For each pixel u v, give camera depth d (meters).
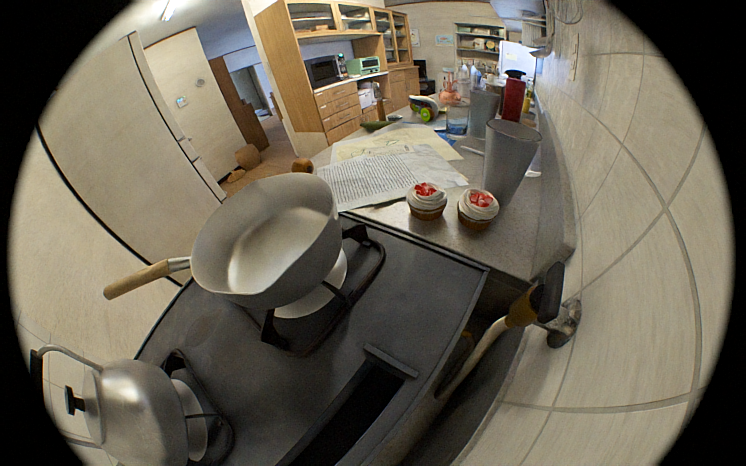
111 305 0.356
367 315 0.258
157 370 0.166
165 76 1.002
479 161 0.429
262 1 0.622
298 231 0.300
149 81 0.397
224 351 0.246
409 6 1.922
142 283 0.171
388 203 0.373
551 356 0.123
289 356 0.231
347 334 0.247
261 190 0.284
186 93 1.400
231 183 2.452
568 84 0.217
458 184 0.381
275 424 0.183
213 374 0.225
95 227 0.466
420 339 0.231
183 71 1.151
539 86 0.772
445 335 0.228
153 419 0.098
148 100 0.472
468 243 0.297
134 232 0.755
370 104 2.032
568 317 0.122
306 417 0.188
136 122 0.488
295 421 0.185
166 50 0.730
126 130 0.459
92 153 0.326
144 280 0.171
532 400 0.109
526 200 0.335
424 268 0.287
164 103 0.569
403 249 0.311
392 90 2.181
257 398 0.204
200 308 0.297
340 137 1.902
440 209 0.312
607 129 0.101
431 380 0.197
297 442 0.171
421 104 0.600
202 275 0.197
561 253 0.177
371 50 1.676
